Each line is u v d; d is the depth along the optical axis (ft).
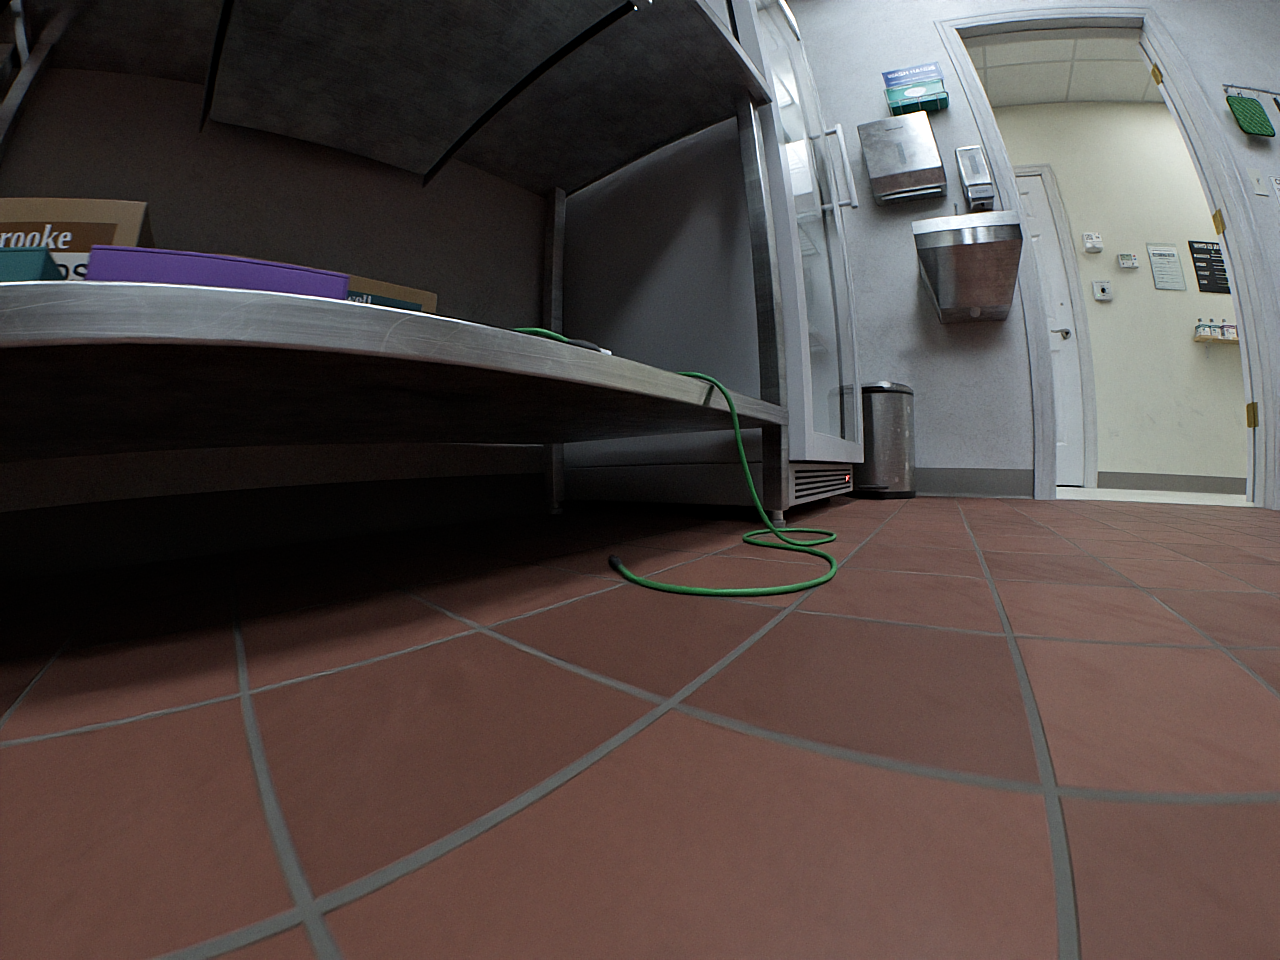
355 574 1.353
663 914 0.249
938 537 1.819
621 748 0.483
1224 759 0.189
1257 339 1.754
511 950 0.208
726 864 0.298
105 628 0.575
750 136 2.080
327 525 2.189
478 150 2.511
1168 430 4.739
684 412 1.718
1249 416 2.110
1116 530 1.636
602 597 1.135
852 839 0.306
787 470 2.314
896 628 0.804
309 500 2.095
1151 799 0.209
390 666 0.674
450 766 0.426
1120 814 0.215
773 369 2.217
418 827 0.322
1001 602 0.870
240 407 0.862
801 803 0.366
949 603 0.915
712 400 1.613
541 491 3.538
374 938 0.192
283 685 0.547
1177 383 4.484
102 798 0.187
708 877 0.285
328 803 0.325
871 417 4.141
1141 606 0.661
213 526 1.640
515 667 0.707
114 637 0.548
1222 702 0.267
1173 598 0.649
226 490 1.703
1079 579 0.945
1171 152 3.251
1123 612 0.657
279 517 1.951
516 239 3.142
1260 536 0.998
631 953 0.214
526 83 1.544
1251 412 2.068
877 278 4.581
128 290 0.307
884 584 1.130
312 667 0.629
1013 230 2.800
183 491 1.504
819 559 1.505
